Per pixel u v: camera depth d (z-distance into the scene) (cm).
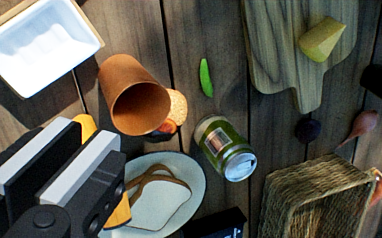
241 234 88.0
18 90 51.5
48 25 51.4
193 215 82.2
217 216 87.1
